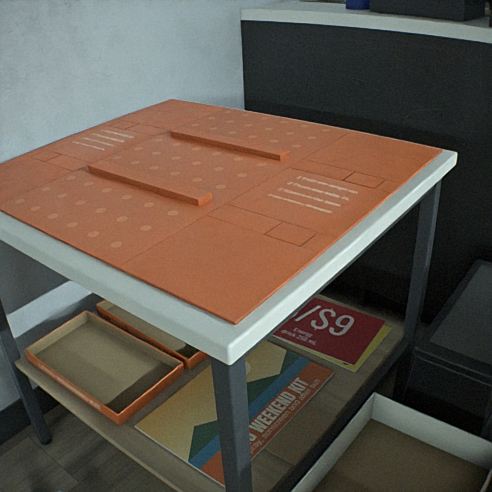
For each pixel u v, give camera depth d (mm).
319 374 1114
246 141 1030
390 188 844
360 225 765
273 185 875
